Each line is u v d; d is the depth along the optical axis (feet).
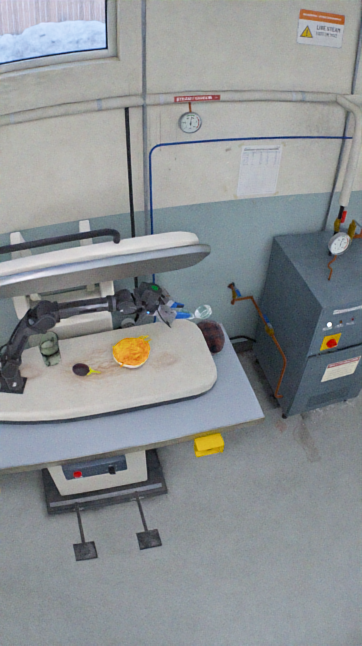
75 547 6.559
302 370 7.689
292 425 8.880
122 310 5.181
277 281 8.066
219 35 5.344
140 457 7.112
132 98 5.517
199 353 6.126
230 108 6.205
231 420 6.084
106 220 7.044
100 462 5.731
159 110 5.978
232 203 7.434
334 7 5.252
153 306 5.369
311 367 7.607
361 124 5.782
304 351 7.467
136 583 6.585
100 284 6.710
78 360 5.999
